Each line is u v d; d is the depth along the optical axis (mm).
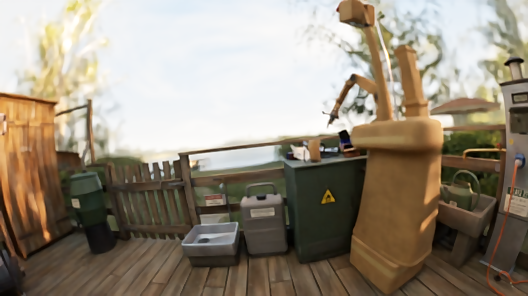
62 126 4880
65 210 1170
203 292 815
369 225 852
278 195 1261
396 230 660
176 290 803
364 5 626
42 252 611
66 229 1107
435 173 568
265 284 892
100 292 583
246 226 1164
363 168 1006
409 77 585
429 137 504
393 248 662
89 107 1228
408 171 615
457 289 409
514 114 318
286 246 1188
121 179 1318
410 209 604
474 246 535
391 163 706
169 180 1348
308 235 1030
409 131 534
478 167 665
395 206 678
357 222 983
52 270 503
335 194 1027
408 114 625
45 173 941
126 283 757
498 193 479
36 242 583
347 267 933
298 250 1100
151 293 732
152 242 1369
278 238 1175
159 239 1443
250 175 1432
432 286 529
